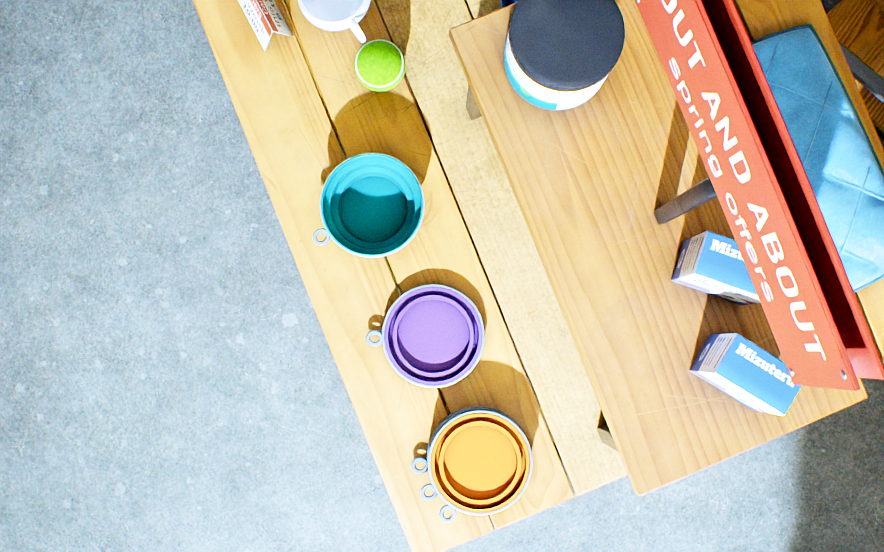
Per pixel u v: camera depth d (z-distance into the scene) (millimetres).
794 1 1747
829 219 1693
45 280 2328
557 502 1717
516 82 1316
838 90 1712
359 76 1694
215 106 2342
